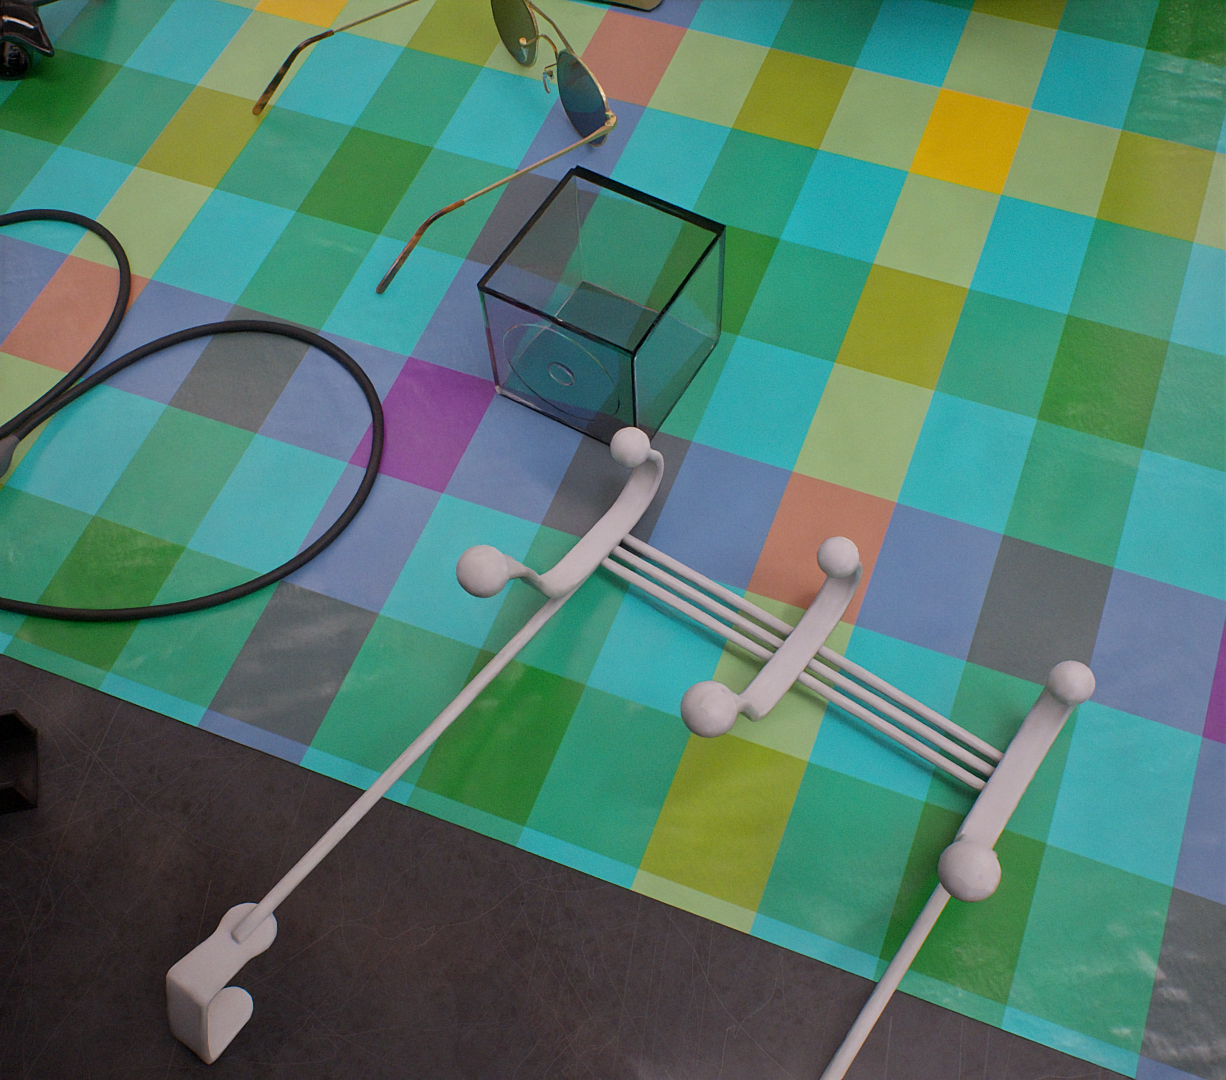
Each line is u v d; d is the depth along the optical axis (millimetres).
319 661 589
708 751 563
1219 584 592
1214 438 629
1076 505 614
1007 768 539
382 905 537
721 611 581
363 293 689
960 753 546
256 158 738
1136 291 672
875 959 519
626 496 609
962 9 777
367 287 691
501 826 550
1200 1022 504
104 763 570
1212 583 592
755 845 542
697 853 542
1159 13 769
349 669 587
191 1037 492
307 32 787
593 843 545
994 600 592
